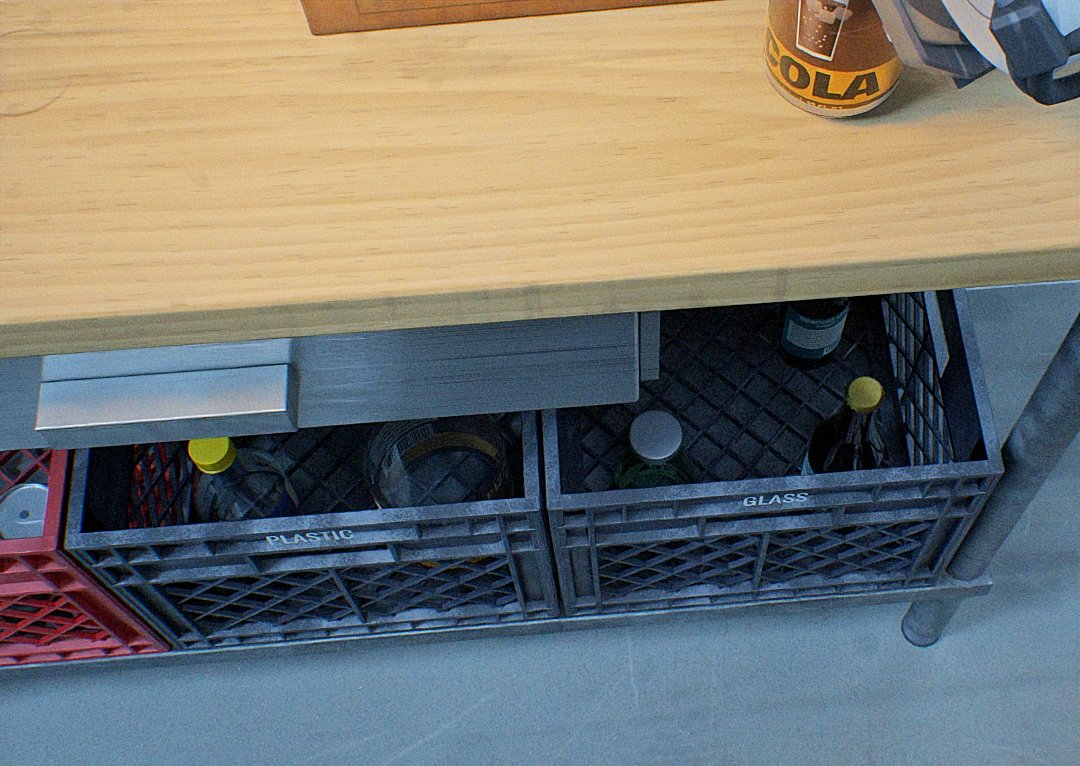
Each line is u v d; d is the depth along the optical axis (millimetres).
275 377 683
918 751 1396
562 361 713
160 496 1259
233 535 971
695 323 1353
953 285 648
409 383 719
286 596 1114
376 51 668
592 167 639
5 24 672
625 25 678
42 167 633
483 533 1014
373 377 710
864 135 650
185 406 675
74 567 997
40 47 666
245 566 1045
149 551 1003
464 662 1430
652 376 773
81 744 1385
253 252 614
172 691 1411
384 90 657
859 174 640
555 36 674
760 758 1390
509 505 984
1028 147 649
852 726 1407
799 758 1391
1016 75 316
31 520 1119
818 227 626
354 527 978
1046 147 649
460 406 749
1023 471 1026
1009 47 302
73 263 610
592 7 678
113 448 1047
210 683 1415
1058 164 644
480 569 1100
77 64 661
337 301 609
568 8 676
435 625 1208
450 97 656
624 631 1448
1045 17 296
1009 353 1609
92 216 622
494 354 700
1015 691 1426
